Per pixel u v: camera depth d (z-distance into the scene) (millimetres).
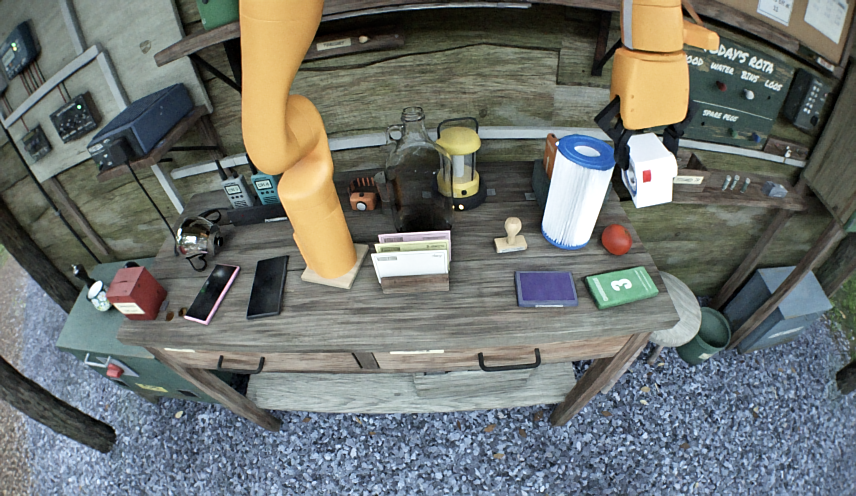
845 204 608
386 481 1106
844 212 618
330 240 568
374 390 1116
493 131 787
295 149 419
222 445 1171
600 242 678
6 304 1719
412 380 1135
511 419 1237
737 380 1203
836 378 1065
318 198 501
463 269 649
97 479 986
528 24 611
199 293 630
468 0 424
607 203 758
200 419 1238
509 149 874
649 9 248
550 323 566
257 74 307
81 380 1321
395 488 1088
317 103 746
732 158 841
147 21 460
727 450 1019
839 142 583
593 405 1237
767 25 455
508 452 1155
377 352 630
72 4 336
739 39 545
